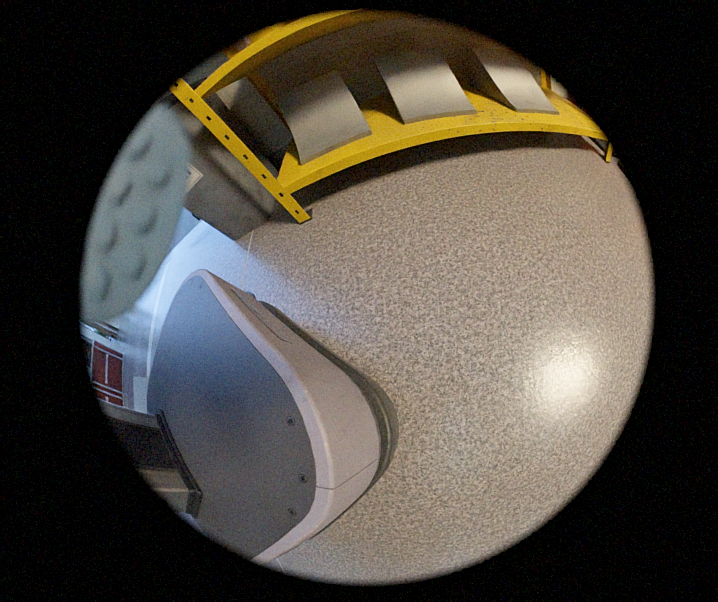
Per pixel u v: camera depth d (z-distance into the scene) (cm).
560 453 20.8
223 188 53.2
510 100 33.6
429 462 30.7
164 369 26.1
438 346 38.2
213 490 14.7
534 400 27.9
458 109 38.6
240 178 56.4
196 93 19.0
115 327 211.0
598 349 24.4
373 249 50.6
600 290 27.3
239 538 10.8
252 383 17.8
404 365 39.2
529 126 33.2
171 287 96.1
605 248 28.4
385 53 41.7
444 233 45.7
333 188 64.8
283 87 50.6
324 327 47.9
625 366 18.9
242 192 58.5
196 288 28.1
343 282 50.2
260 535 10.8
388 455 24.6
